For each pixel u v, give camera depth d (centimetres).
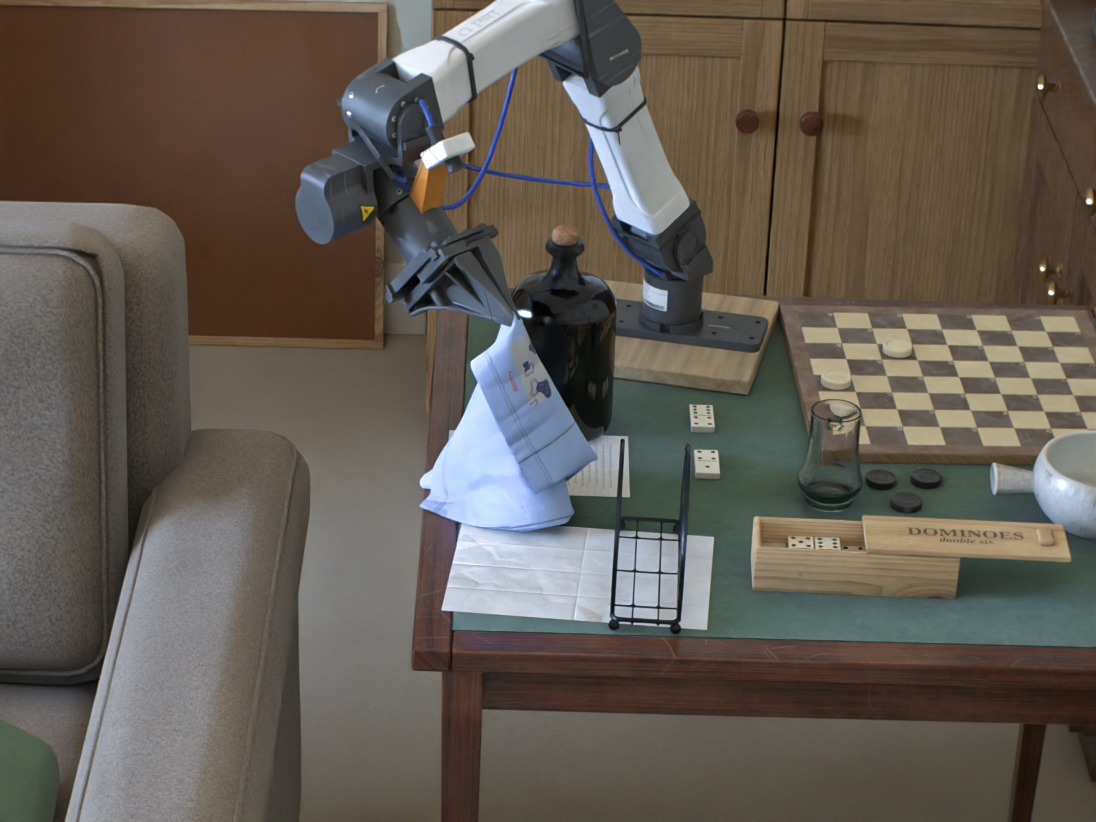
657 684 257.7
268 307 460.7
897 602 260.8
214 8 441.3
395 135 263.2
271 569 280.8
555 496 268.0
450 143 260.8
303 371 455.6
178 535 283.2
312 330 462.1
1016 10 393.9
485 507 270.6
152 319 285.9
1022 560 267.9
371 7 440.9
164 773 247.2
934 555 259.2
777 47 397.5
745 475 281.1
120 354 282.0
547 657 252.3
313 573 401.3
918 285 416.0
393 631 388.4
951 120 403.1
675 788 357.7
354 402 446.6
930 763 363.5
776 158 406.0
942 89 400.8
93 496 283.9
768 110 402.2
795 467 282.8
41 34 443.8
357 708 371.9
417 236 266.6
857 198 409.4
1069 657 253.1
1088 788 359.3
